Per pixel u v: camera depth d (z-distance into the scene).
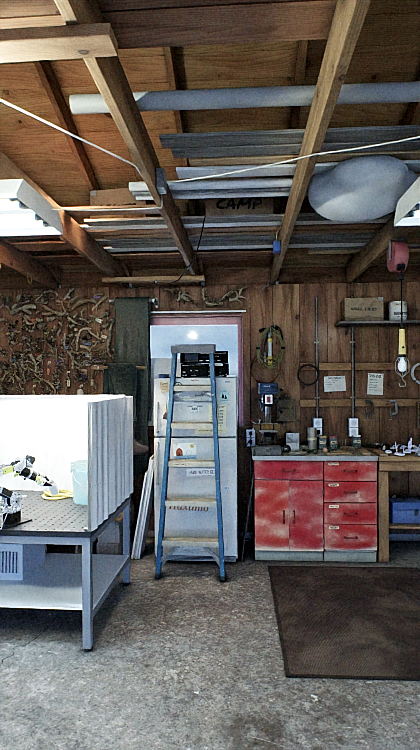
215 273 5.174
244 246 4.314
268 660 2.858
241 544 4.882
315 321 5.027
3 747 2.178
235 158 2.589
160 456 4.386
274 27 1.618
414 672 2.716
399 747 2.166
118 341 4.964
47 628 3.239
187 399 4.322
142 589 3.843
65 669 2.776
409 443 4.610
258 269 5.144
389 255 3.470
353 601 3.599
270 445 4.455
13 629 3.226
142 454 4.650
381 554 4.387
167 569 4.247
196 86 3.162
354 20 1.327
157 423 4.334
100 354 5.106
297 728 2.294
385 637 3.091
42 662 2.845
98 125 3.471
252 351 5.067
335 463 4.381
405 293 4.969
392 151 2.535
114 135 3.555
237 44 2.889
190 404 4.372
